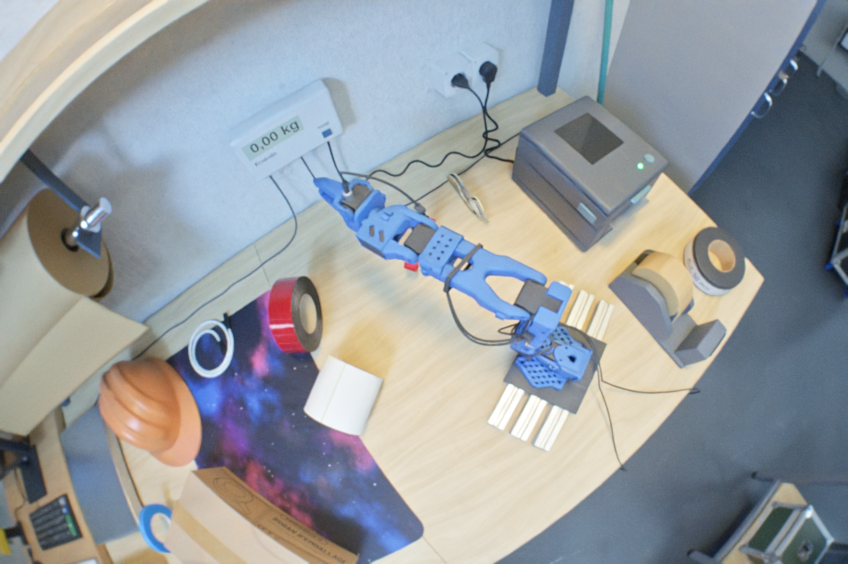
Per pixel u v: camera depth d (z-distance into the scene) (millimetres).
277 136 506
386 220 382
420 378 559
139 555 261
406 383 553
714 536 876
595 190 556
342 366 473
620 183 564
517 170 719
